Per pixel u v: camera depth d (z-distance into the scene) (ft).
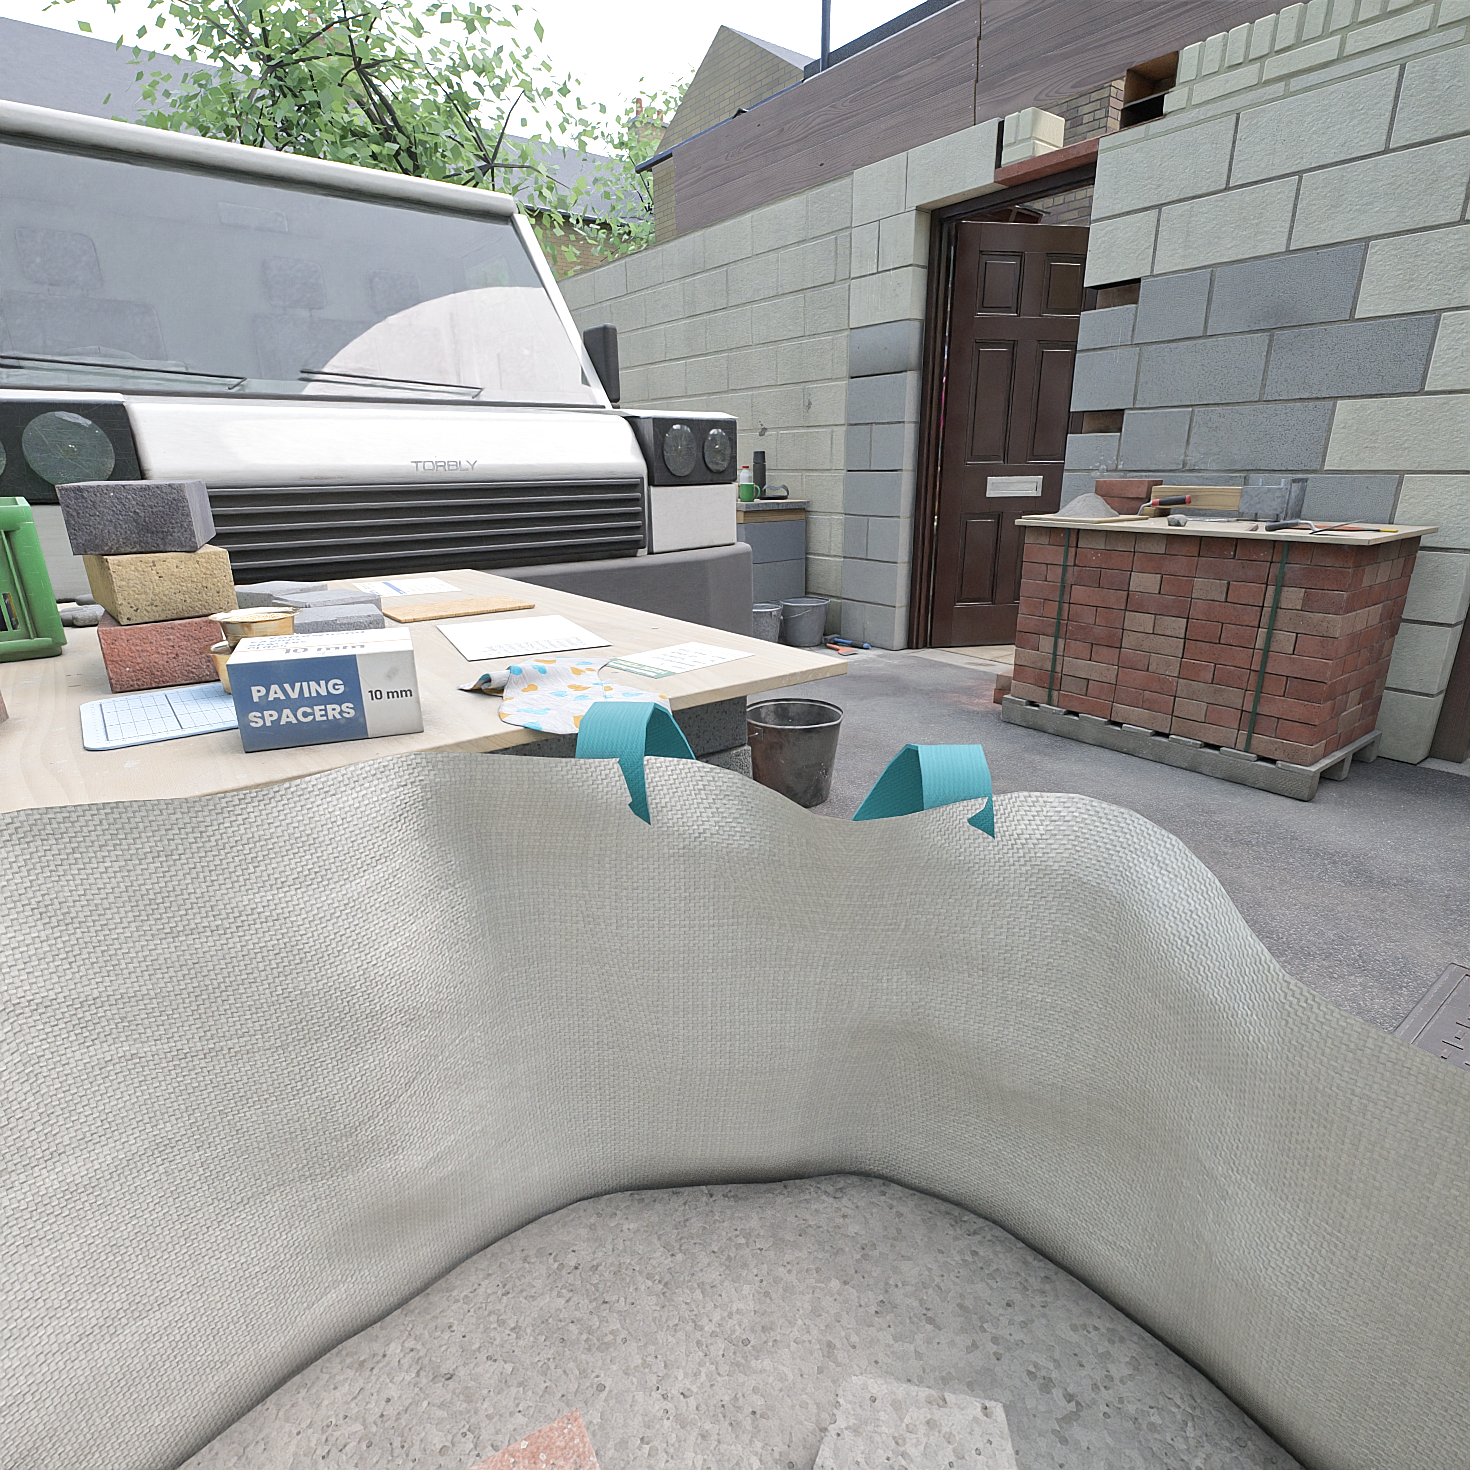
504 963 1.951
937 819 1.734
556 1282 2.001
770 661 3.013
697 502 7.720
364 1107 1.687
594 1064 2.102
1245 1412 1.729
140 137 8.360
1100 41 10.052
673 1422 1.713
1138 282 10.393
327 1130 1.660
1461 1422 1.358
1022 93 10.940
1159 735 9.160
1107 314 10.502
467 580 5.190
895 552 14.015
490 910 1.889
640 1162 2.230
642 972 1.956
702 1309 1.929
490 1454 1.647
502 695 2.585
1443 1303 1.294
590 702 2.448
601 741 1.772
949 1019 1.971
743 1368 1.805
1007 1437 1.466
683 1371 1.805
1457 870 6.682
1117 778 8.662
